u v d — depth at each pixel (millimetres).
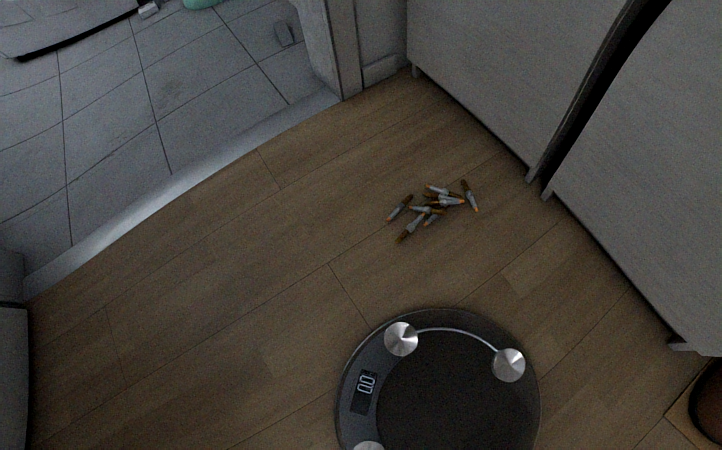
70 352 560
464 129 720
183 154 757
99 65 1019
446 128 724
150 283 617
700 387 442
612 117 375
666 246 390
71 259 653
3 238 703
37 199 753
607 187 445
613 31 323
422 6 579
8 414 485
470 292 567
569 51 377
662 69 289
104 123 858
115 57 1027
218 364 542
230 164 728
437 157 692
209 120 799
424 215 637
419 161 690
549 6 360
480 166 675
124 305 599
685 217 346
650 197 380
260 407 507
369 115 755
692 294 385
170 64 944
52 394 526
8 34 1020
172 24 1075
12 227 717
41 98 967
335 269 604
